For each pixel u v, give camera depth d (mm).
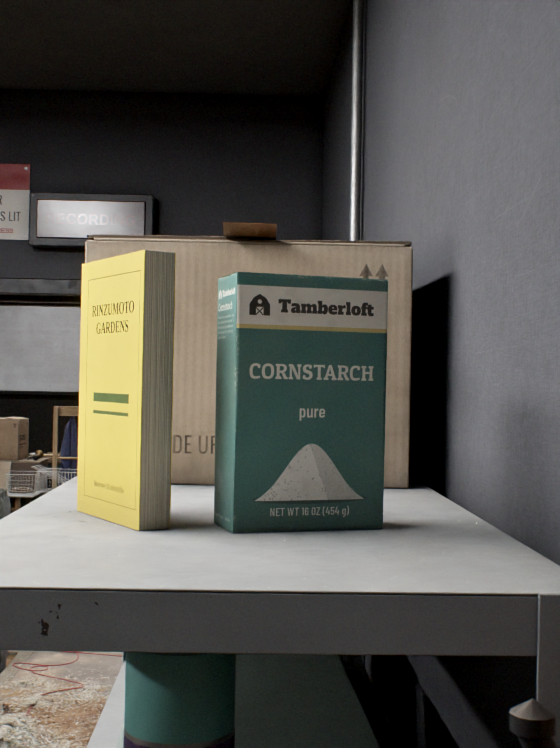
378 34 1559
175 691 582
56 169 2706
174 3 2065
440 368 1007
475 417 848
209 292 938
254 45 2319
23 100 2705
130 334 668
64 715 5549
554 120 641
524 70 714
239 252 938
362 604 480
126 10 2109
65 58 2438
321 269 939
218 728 592
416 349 1152
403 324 940
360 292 676
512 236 739
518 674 698
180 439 935
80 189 2708
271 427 656
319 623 479
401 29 1316
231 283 665
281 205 2724
